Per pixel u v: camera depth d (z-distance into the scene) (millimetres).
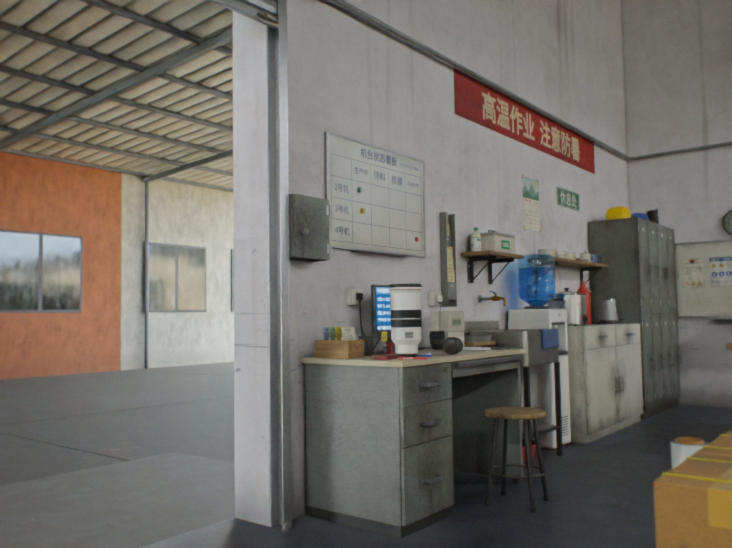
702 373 6789
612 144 6987
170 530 3023
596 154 6602
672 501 1149
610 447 4741
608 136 6902
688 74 6968
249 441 3161
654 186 7141
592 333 5028
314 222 3208
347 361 3063
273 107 3188
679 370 6872
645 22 7257
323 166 3458
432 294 4138
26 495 3672
